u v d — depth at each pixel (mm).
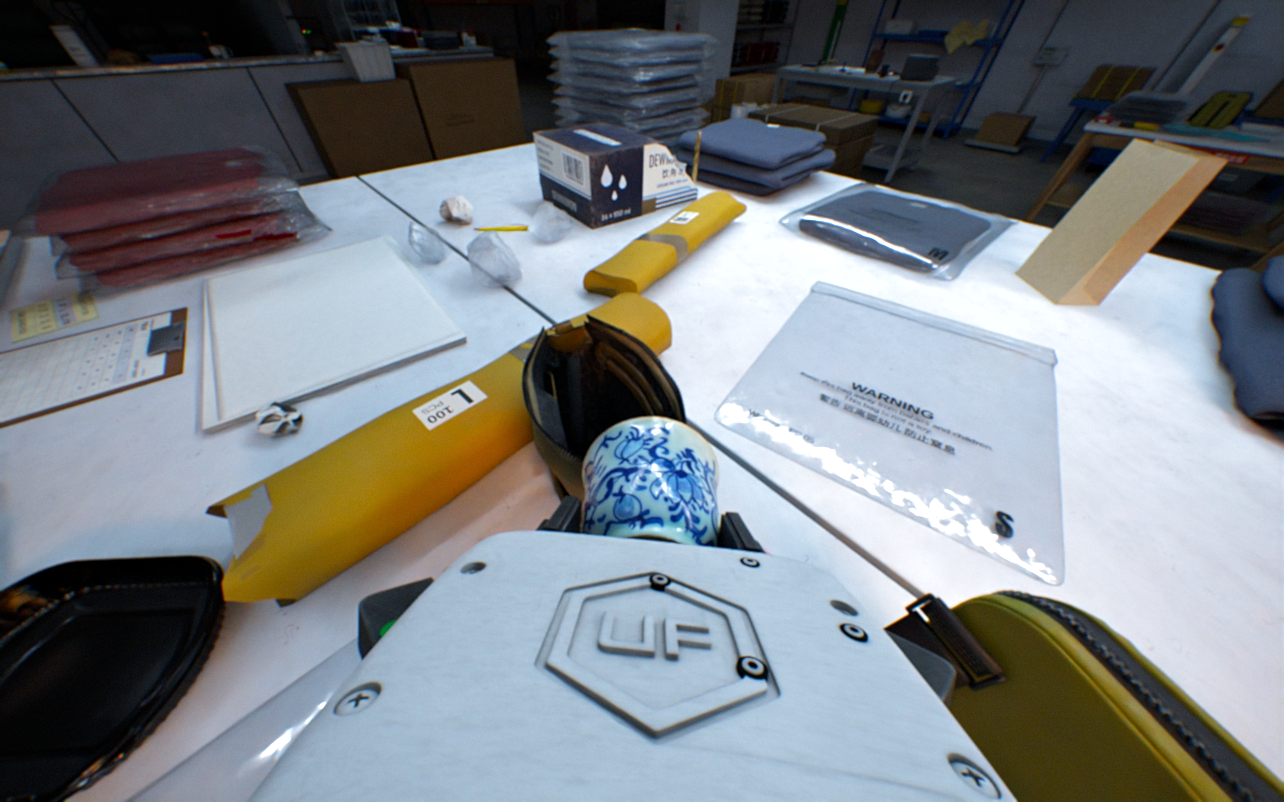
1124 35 4286
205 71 3292
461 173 1292
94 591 378
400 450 401
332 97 3470
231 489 460
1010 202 3726
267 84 3552
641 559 96
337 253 853
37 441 506
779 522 437
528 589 80
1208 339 684
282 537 334
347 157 3750
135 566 365
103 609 367
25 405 545
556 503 451
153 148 3326
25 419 529
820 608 83
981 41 4734
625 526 153
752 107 3619
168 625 358
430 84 3877
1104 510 451
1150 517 445
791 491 464
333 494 362
